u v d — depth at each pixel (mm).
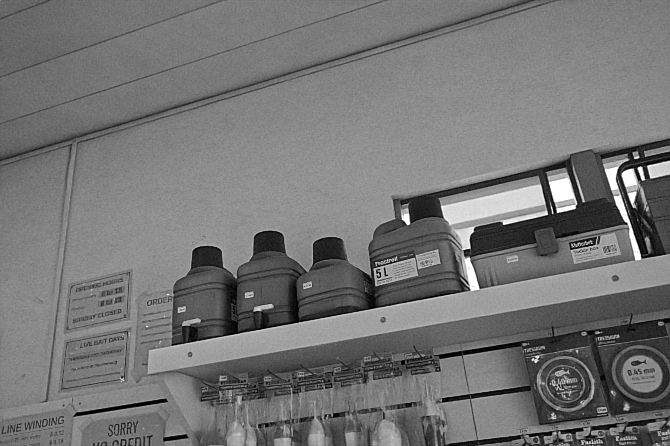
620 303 1351
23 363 2028
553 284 1252
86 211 2210
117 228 2128
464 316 1286
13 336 2089
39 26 1845
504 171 1751
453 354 1571
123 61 2013
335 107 2024
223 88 2182
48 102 2168
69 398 1890
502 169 1739
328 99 2047
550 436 1390
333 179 1914
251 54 2036
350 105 2007
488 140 1790
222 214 2002
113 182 2223
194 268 1654
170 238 2034
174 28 1900
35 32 1865
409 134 1888
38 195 2326
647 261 1210
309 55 2065
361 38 2012
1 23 1821
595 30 1818
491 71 1880
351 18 1927
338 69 2085
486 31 1946
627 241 1270
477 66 1905
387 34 2006
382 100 1973
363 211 1833
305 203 1913
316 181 1932
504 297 1274
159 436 1737
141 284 1998
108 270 2067
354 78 2046
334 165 1934
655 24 1761
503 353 1519
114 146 2296
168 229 2052
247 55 2038
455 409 1504
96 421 1825
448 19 1968
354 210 1845
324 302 1434
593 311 1392
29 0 1753
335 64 2084
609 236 1284
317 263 1502
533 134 1750
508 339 1528
